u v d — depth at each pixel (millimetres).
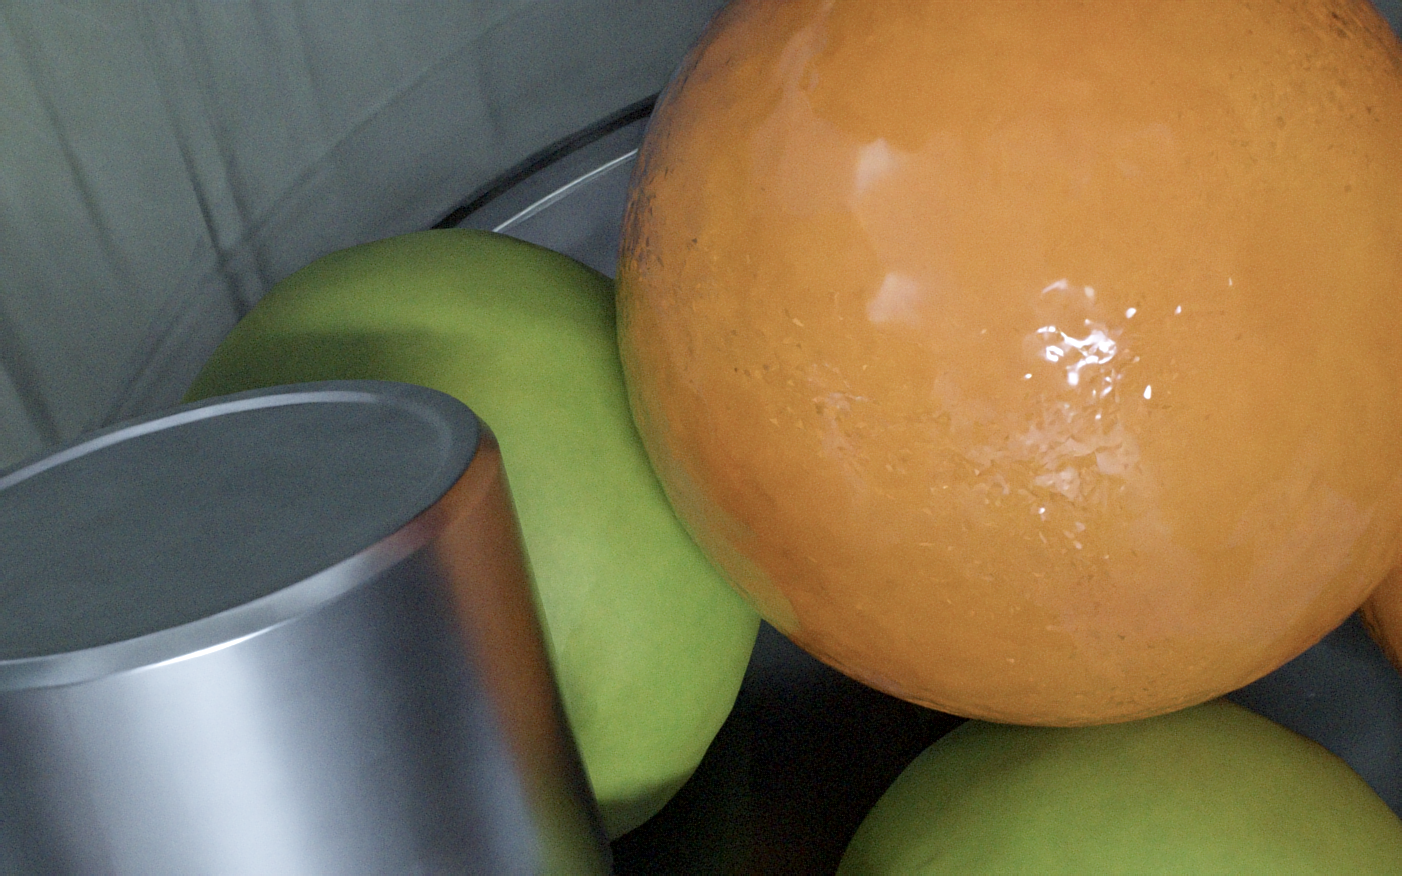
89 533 350
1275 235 351
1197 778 379
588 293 405
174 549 340
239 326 412
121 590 334
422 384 388
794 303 352
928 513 351
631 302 373
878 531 354
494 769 338
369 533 330
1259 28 356
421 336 392
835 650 373
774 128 357
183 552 339
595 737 391
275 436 362
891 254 347
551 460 386
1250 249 349
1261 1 358
